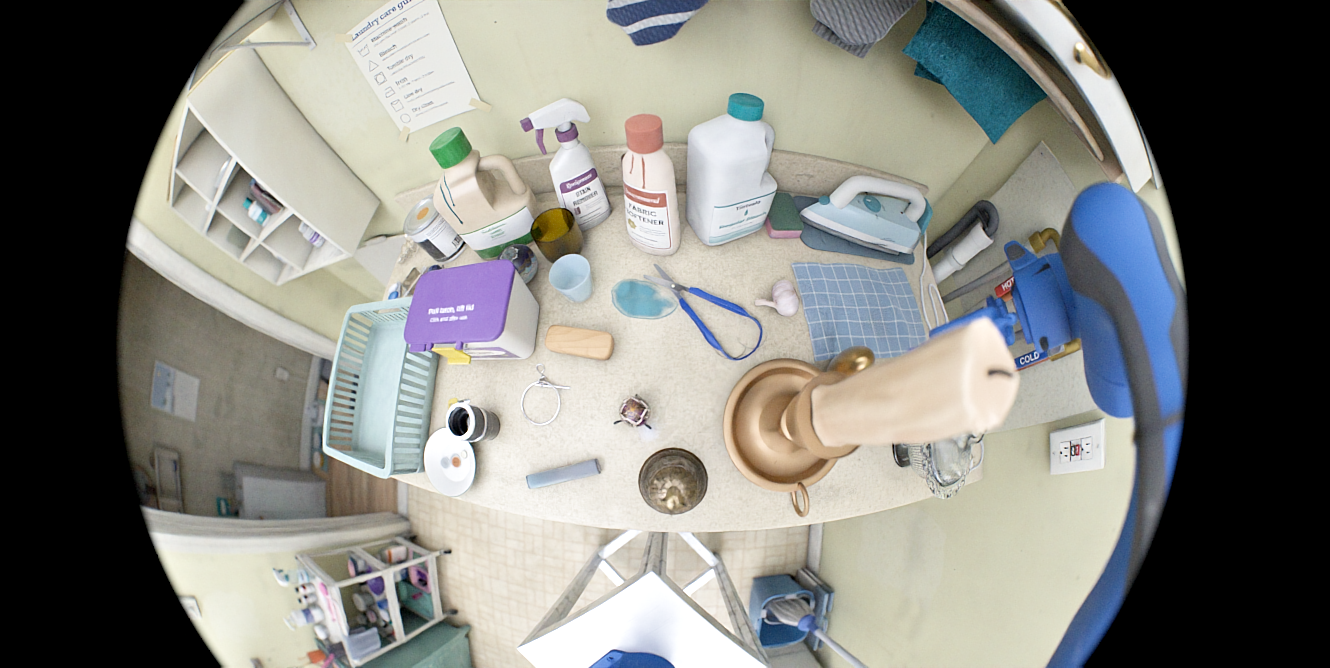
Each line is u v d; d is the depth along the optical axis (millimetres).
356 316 997
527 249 481
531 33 260
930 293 463
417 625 803
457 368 480
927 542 452
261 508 602
